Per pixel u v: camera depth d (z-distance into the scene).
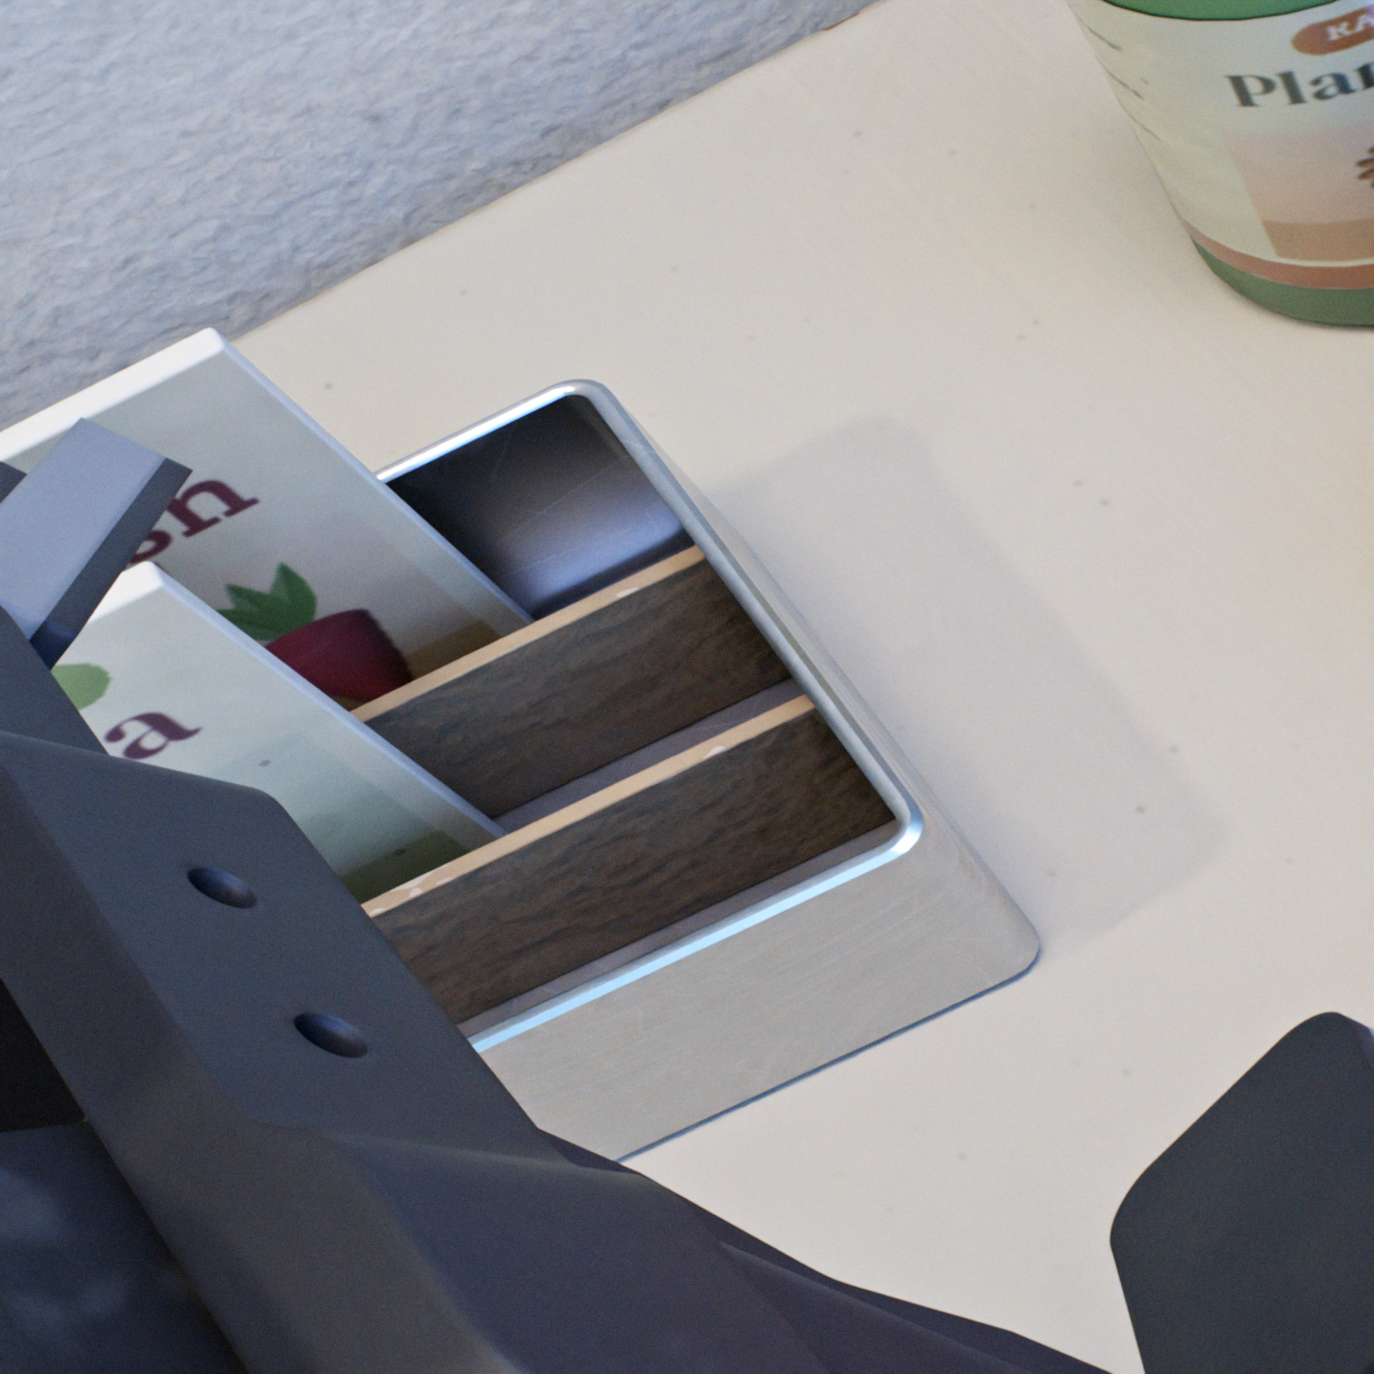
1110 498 0.446
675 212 0.501
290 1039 0.094
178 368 0.360
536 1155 0.095
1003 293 0.471
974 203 0.482
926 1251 0.396
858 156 0.495
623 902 0.418
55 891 0.098
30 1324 0.083
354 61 0.508
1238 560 0.434
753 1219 0.406
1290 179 0.407
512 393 0.492
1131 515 0.444
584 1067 0.385
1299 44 0.376
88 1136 0.095
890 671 0.443
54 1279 0.085
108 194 0.511
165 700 0.363
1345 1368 0.151
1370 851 0.405
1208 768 0.419
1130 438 0.450
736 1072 0.403
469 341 0.501
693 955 0.369
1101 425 0.453
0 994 0.108
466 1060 0.099
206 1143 0.089
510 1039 0.371
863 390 0.470
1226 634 0.429
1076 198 0.476
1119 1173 0.393
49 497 0.148
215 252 0.531
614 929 0.424
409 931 0.403
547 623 0.411
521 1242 0.084
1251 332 0.453
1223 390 0.449
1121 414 0.453
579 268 0.501
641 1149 0.417
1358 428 0.439
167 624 0.351
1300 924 0.403
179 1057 0.091
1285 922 0.404
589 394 0.417
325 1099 0.092
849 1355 0.106
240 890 0.103
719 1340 0.085
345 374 0.505
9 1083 0.111
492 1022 0.430
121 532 0.149
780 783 0.405
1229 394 0.449
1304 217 0.416
